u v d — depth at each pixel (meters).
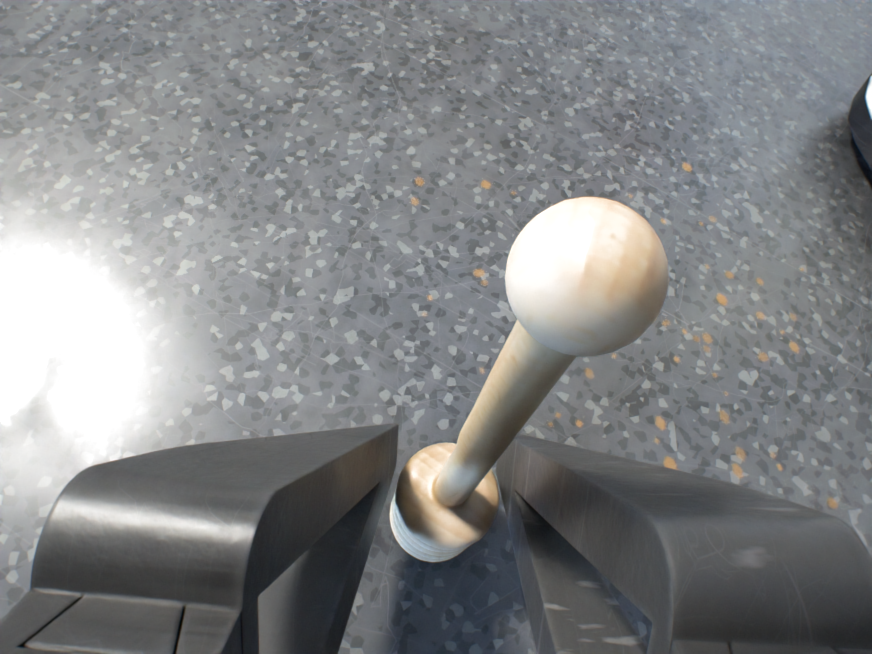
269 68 0.200
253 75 0.198
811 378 0.169
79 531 0.052
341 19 0.217
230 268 0.162
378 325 0.159
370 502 0.107
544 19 0.233
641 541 0.057
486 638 0.126
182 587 0.051
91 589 0.051
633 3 0.247
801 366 0.170
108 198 0.167
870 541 0.148
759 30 0.250
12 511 0.126
